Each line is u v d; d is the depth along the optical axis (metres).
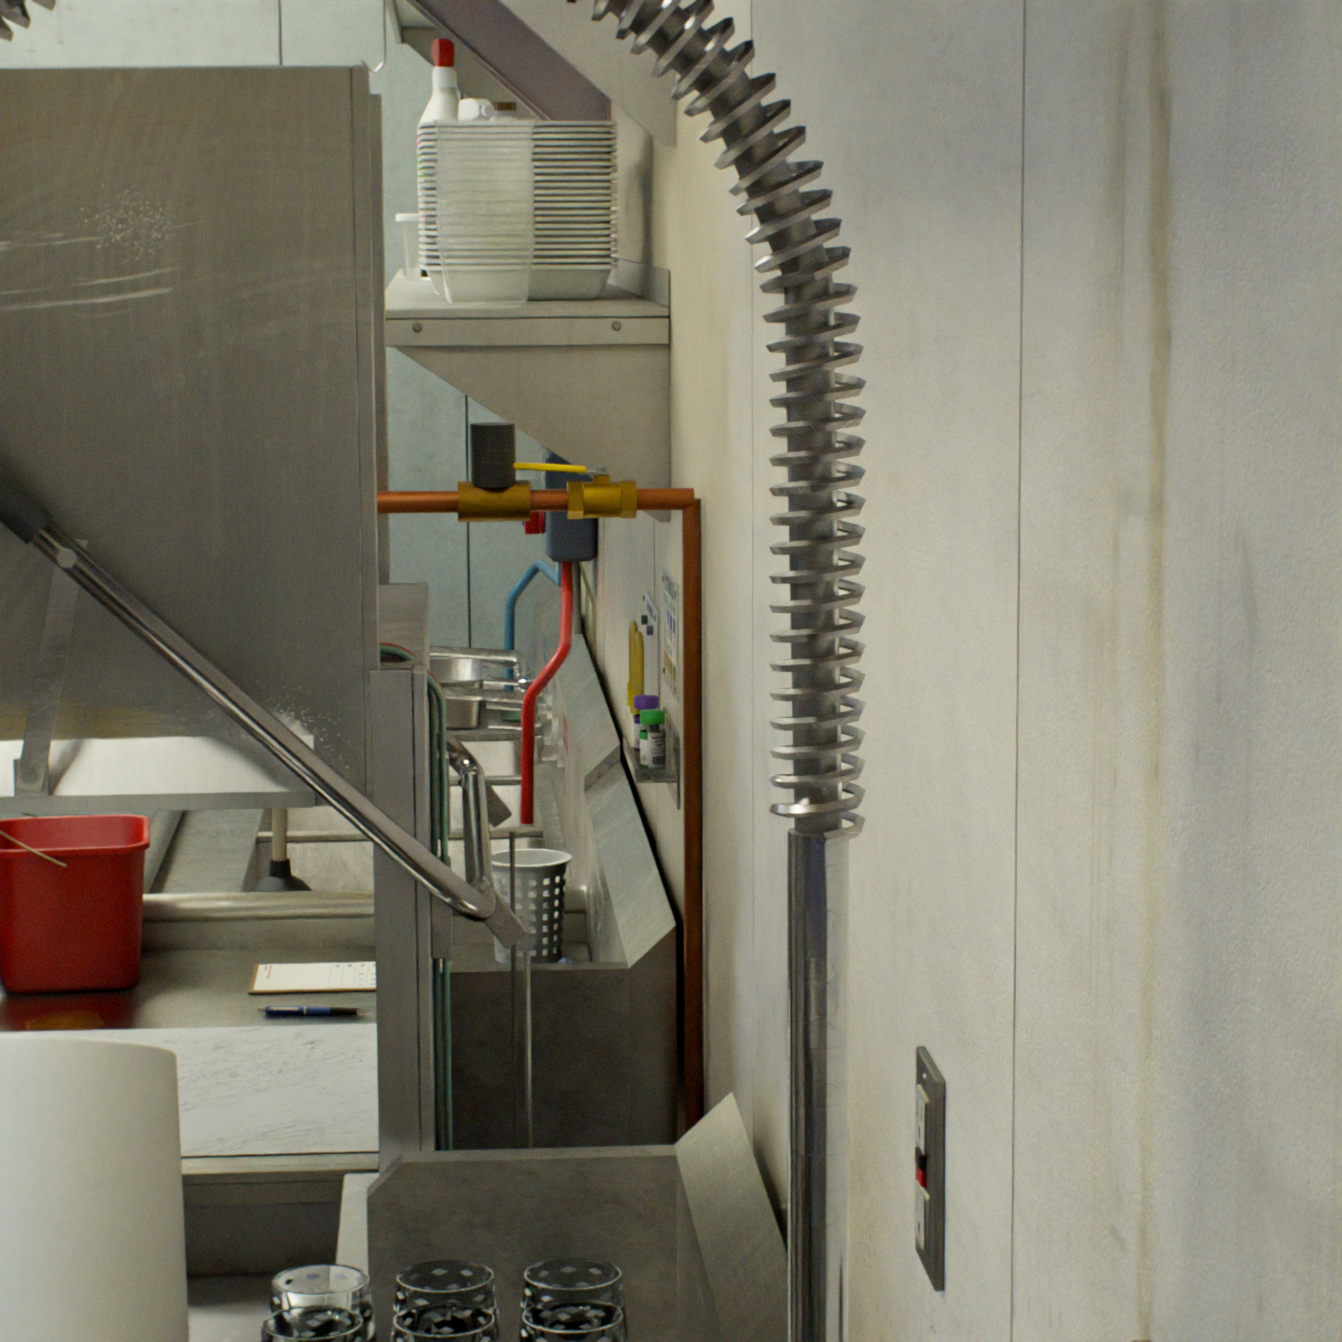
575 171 3.761
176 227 2.559
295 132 2.555
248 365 2.579
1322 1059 0.945
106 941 4.047
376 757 2.624
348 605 2.611
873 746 1.922
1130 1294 1.217
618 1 1.080
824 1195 1.140
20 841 4.216
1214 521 1.066
